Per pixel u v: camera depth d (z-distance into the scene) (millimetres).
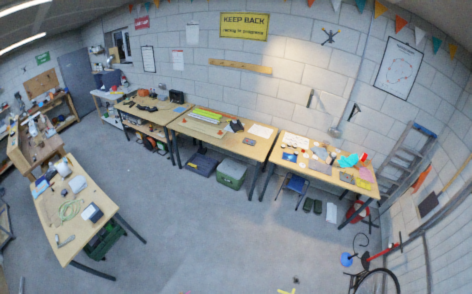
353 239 1532
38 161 1050
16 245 822
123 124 2558
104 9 1721
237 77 1829
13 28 522
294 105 1711
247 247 1548
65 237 727
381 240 1445
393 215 1431
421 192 1065
